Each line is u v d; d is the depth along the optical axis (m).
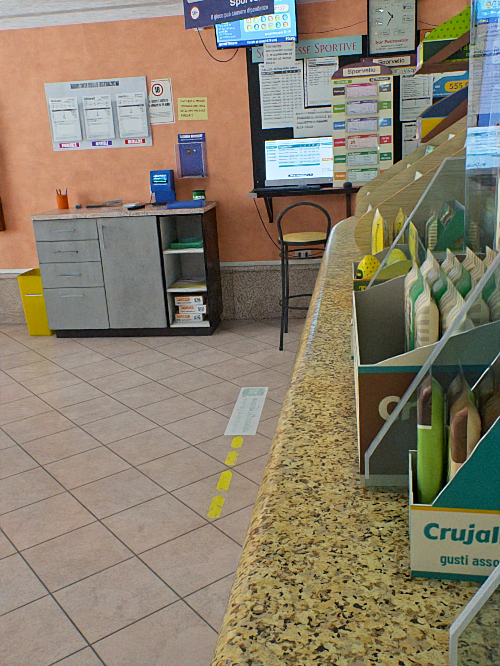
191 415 3.552
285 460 0.598
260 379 4.001
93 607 2.148
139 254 4.764
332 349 0.886
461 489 0.413
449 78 4.598
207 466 2.998
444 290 0.598
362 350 0.770
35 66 4.986
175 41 4.797
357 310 0.758
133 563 2.353
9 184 5.267
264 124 4.853
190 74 4.844
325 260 1.489
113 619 2.088
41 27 4.902
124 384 4.062
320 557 0.461
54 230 4.762
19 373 4.379
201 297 4.878
